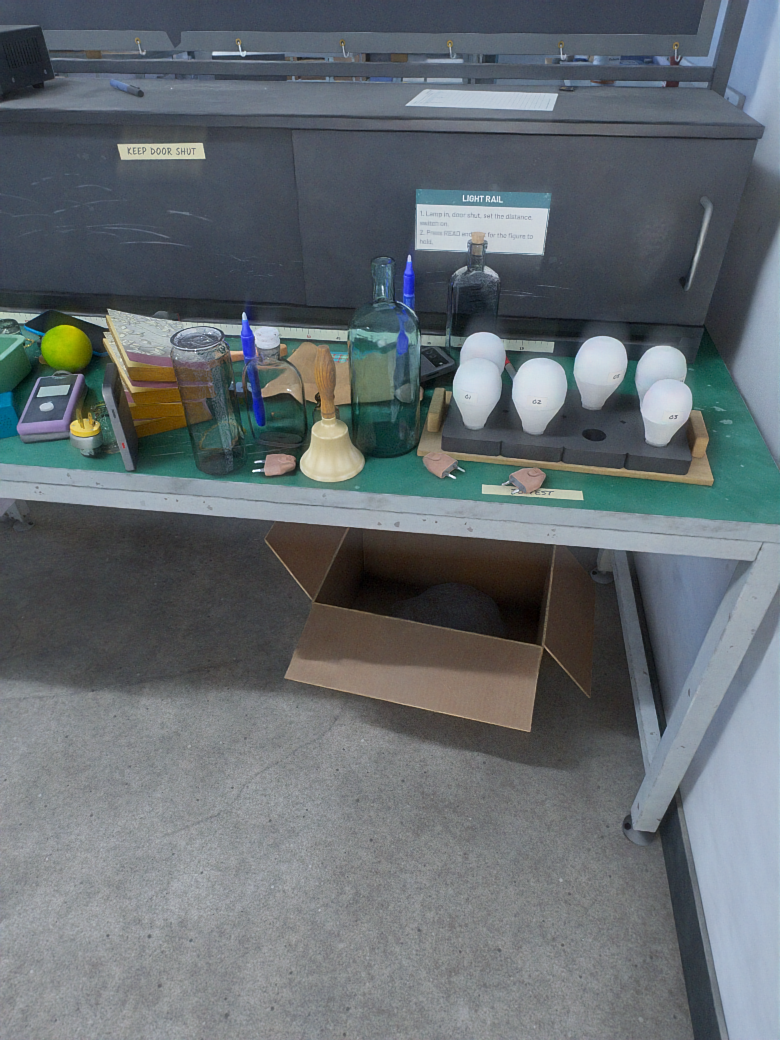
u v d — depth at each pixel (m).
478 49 1.111
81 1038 1.036
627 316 1.051
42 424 0.900
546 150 0.923
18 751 1.408
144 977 1.097
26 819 1.298
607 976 1.095
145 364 0.880
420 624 1.326
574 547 1.881
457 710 1.207
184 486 0.861
